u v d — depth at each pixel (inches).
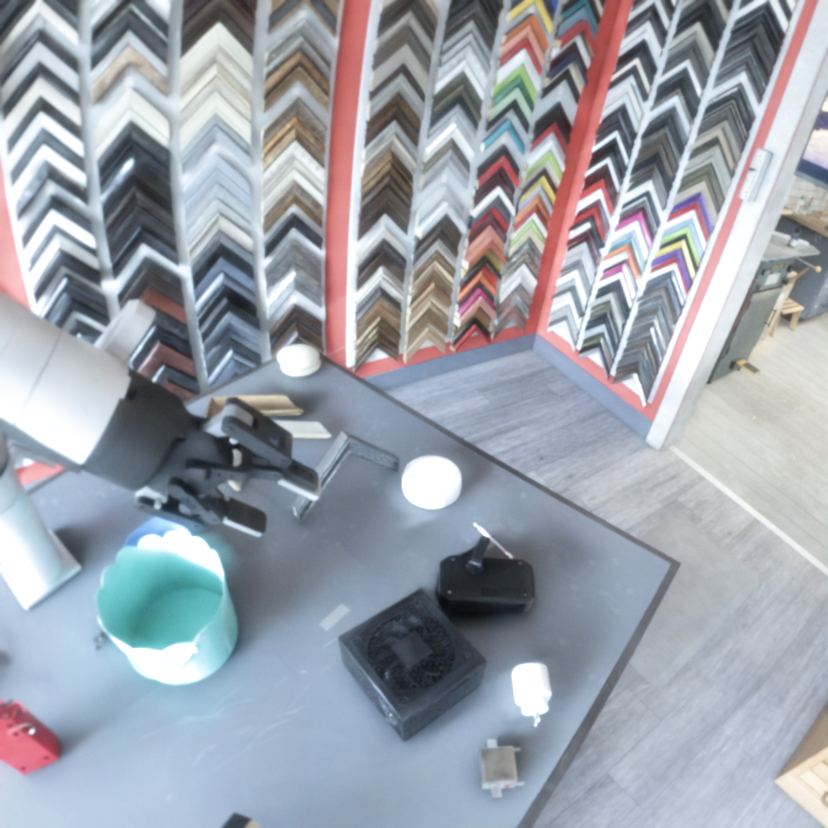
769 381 143.99
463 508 40.19
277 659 27.48
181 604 27.70
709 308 89.87
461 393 106.34
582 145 97.92
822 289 173.35
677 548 88.11
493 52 72.96
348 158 69.14
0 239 41.05
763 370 148.09
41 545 23.88
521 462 95.47
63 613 24.26
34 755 16.92
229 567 30.84
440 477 40.70
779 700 70.12
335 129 65.11
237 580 30.37
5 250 42.14
